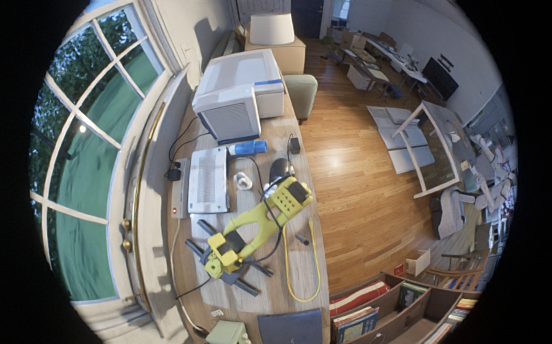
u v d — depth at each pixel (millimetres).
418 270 605
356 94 1734
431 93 1372
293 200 212
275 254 385
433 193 1058
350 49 1708
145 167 349
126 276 175
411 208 1044
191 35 615
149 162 371
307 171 489
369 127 1479
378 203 1119
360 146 1375
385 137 1395
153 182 404
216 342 146
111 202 229
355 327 343
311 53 2311
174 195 440
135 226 260
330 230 1067
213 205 414
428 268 663
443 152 1289
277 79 464
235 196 464
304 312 279
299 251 385
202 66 887
